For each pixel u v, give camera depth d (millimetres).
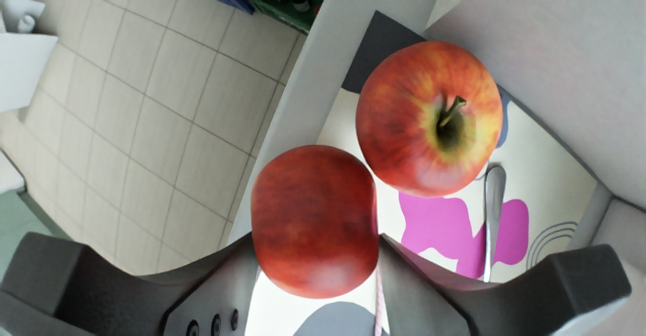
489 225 165
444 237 173
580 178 160
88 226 1338
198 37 1107
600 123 97
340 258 110
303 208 110
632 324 94
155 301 51
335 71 159
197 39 1109
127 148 1224
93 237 1350
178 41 1112
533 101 139
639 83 54
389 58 117
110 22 1096
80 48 1125
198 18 1089
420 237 174
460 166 107
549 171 161
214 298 82
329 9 152
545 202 165
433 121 105
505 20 87
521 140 158
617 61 56
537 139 157
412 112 102
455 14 109
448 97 99
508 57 113
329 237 108
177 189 1253
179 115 1180
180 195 1256
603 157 125
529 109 155
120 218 1306
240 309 110
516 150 160
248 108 1161
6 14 825
